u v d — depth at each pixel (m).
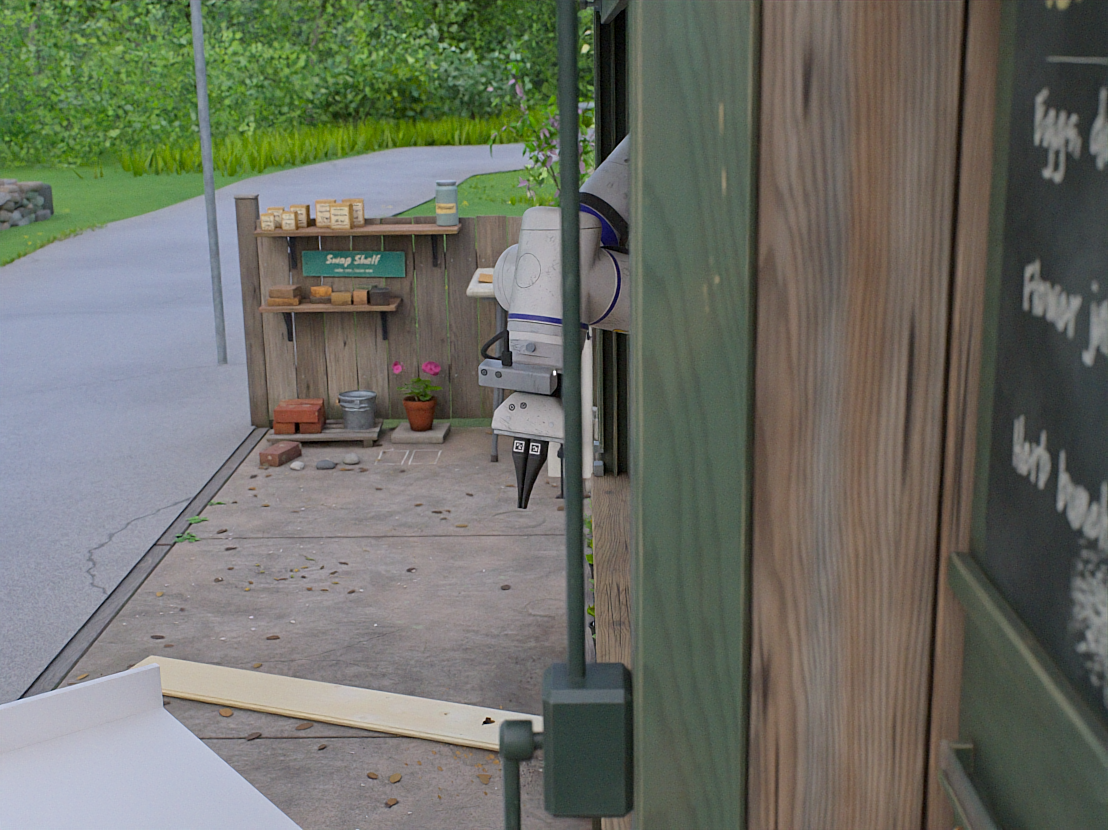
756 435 0.851
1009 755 0.777
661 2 0.783
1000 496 0.786
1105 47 0.621
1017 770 0.762
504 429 1.757
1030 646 0.715
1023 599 0.747
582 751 0.904
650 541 0.860
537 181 6.870
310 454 6.135
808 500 0.861
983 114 0.803
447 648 4.090
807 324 0.834
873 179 0.813
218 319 8.027
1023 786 0.752
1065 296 0.676
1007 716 0.779
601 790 0.911
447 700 3.758
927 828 0.916
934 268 0.825
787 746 0.901
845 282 0.828
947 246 0.821
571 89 0.824
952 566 0.845
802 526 0.865
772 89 0.801
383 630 4.227
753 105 0.797
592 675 0.921
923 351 0.837
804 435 0.851
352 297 6.352
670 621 0.873
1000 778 0.794
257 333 6.496
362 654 4.059
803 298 0.830
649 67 0.791
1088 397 0.647
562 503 5.400
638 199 0.810
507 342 1.658
